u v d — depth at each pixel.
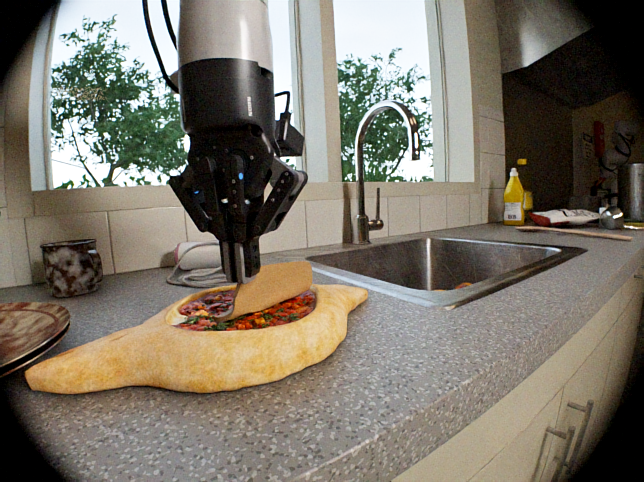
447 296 0.367
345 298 0.323
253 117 0.216
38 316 0.288
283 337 0.215
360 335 0.279
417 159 0.654
